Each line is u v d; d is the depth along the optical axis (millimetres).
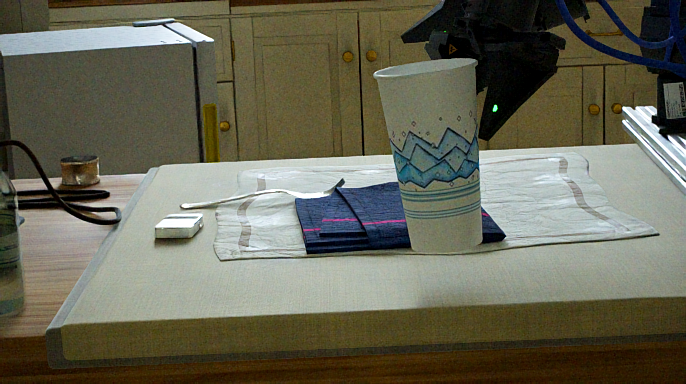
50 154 2887
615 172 1570
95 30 3269
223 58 3707
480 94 3739
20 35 3227
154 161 2953
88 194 1597
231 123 3750
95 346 1098
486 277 1176
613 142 3773
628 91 3751
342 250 1275
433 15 1506
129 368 1109
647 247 1248
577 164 1618
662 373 1194
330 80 3730
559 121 3762
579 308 1096
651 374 1194
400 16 3689
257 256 1274
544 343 1104
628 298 1101
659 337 1103
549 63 1137
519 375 1193
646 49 1617
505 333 1099
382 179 1586
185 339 1097
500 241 1288
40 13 4236
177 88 2934
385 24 3693
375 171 1631
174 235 1355
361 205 1391
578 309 1096
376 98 3739
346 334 1098
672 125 1633
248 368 1189
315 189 1549
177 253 1300
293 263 1248
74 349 1098
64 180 1681
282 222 1401
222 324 1096
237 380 1192
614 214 1372
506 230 1329
